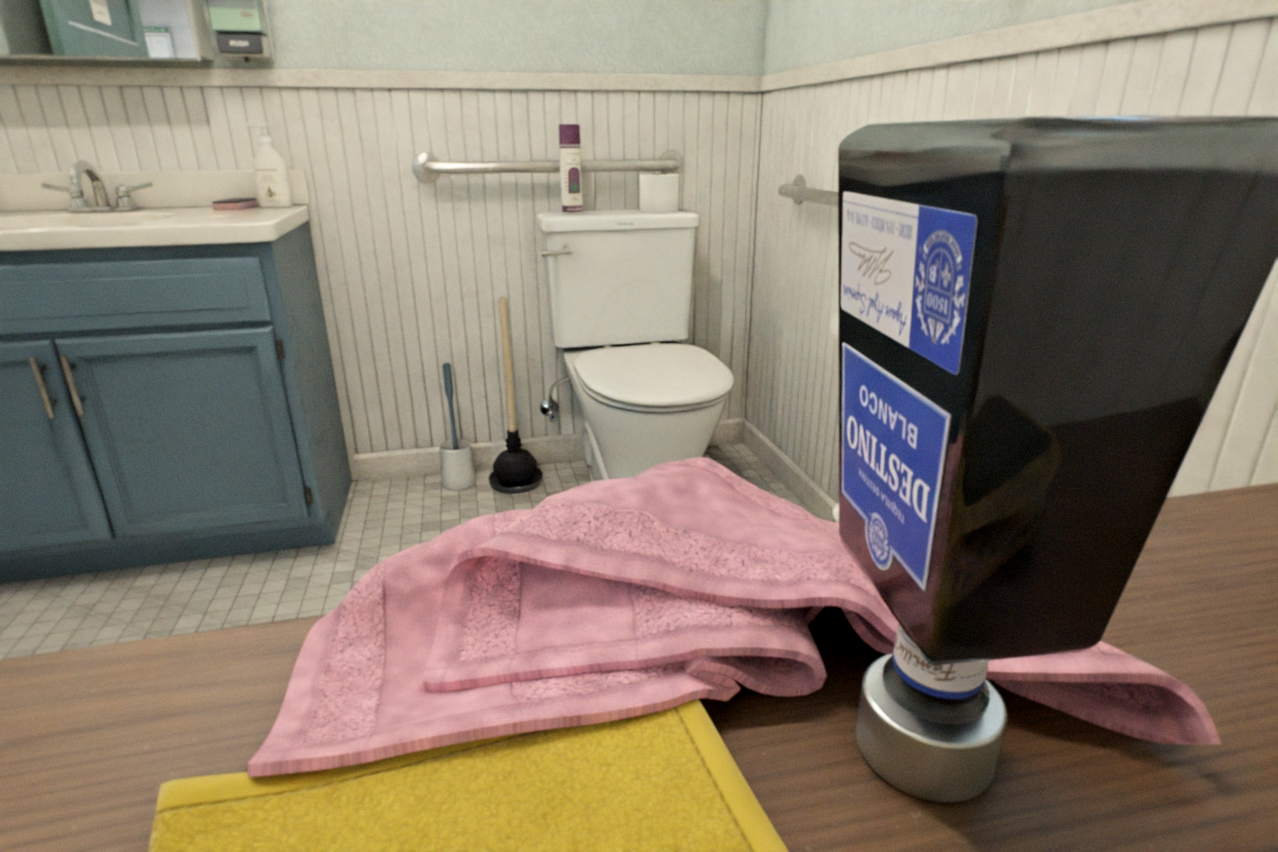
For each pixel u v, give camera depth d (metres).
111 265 1.511
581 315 2.094
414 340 2.189
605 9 1.991
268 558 1.879
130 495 1.691
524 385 2.322
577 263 2.032
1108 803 0.206
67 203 1.843
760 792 0.210
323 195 1.991
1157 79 0.968
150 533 1.724
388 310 2.141
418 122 1.982
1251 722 0.234
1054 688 0.244
